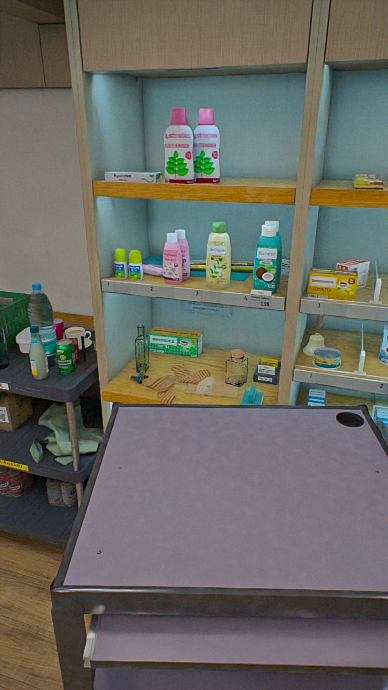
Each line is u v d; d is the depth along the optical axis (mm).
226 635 775
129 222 1682
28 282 2151
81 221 1948
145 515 892
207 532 855
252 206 1692
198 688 980
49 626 1809
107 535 849
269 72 1477
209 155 1384
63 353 1708
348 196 1211
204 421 1182
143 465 1026
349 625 792
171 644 762
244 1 1120
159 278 1586
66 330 1955
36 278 2129
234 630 783
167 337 1877
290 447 1085
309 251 1481
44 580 1992
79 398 2248
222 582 761
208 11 1151
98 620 798
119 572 778
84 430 2029
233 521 879
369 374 1436
